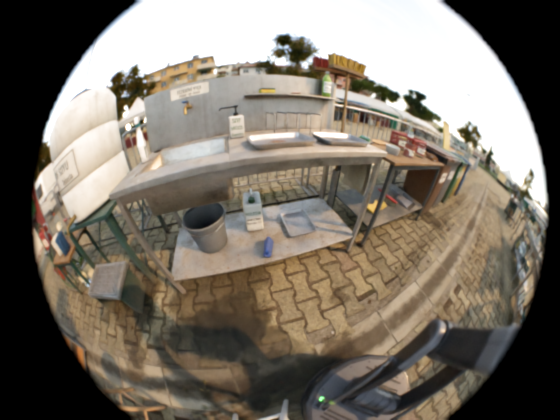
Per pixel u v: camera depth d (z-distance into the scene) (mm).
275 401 430
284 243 1107
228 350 666
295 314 889
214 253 1001
